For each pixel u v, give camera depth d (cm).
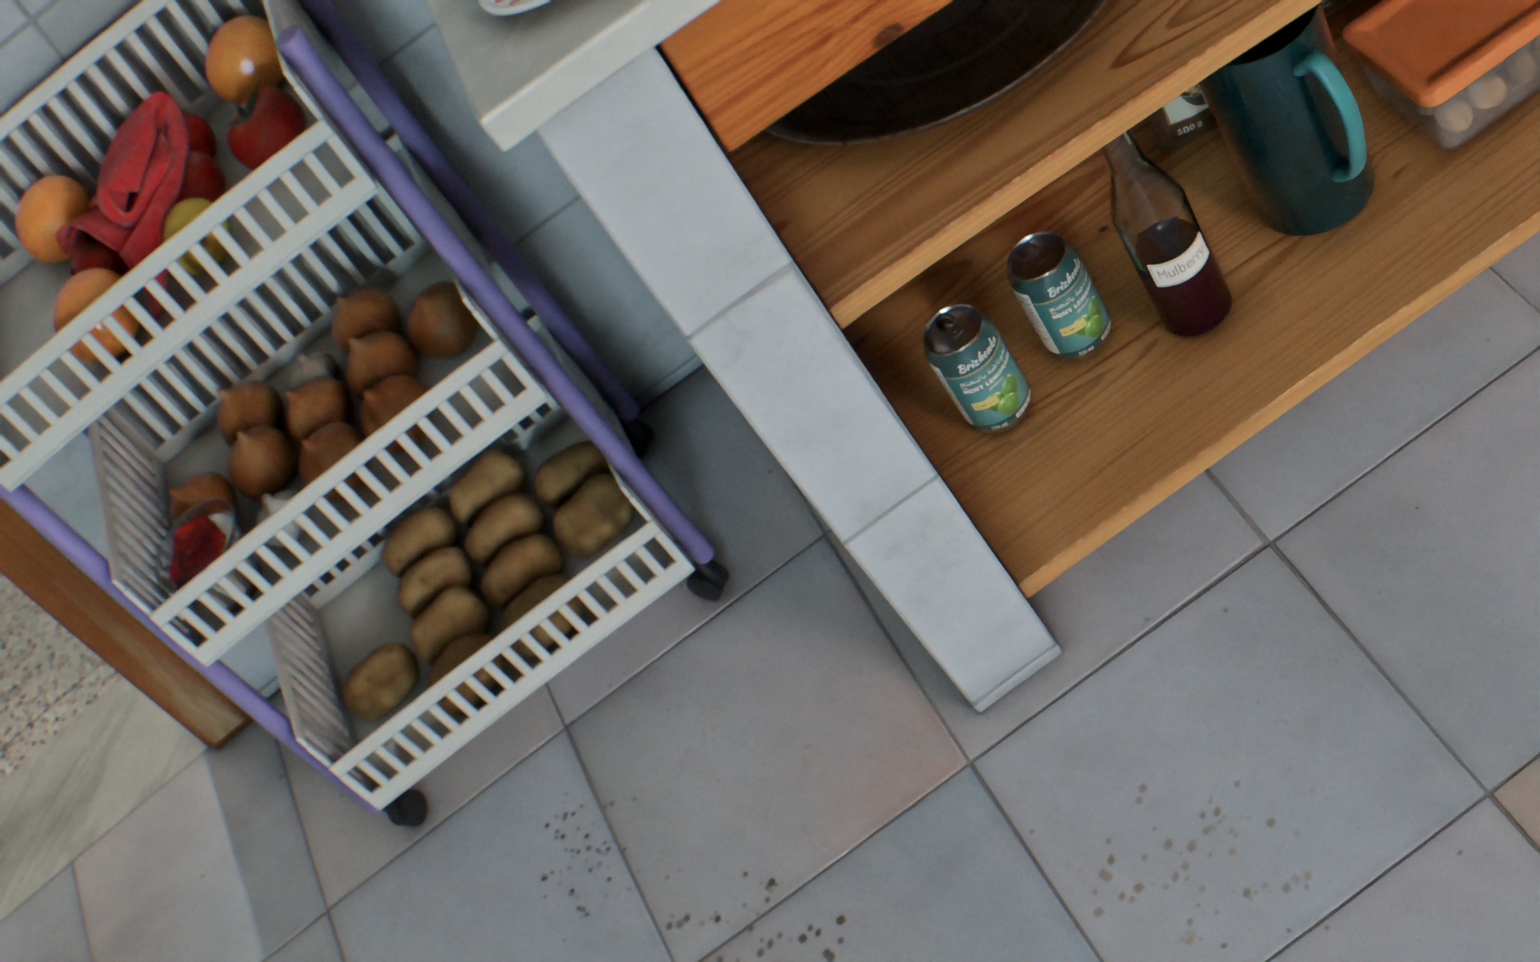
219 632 148.8
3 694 203.6
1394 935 151.6
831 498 147.2
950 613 162.1
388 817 179.2
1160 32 148.0
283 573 150.0
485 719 172.4
